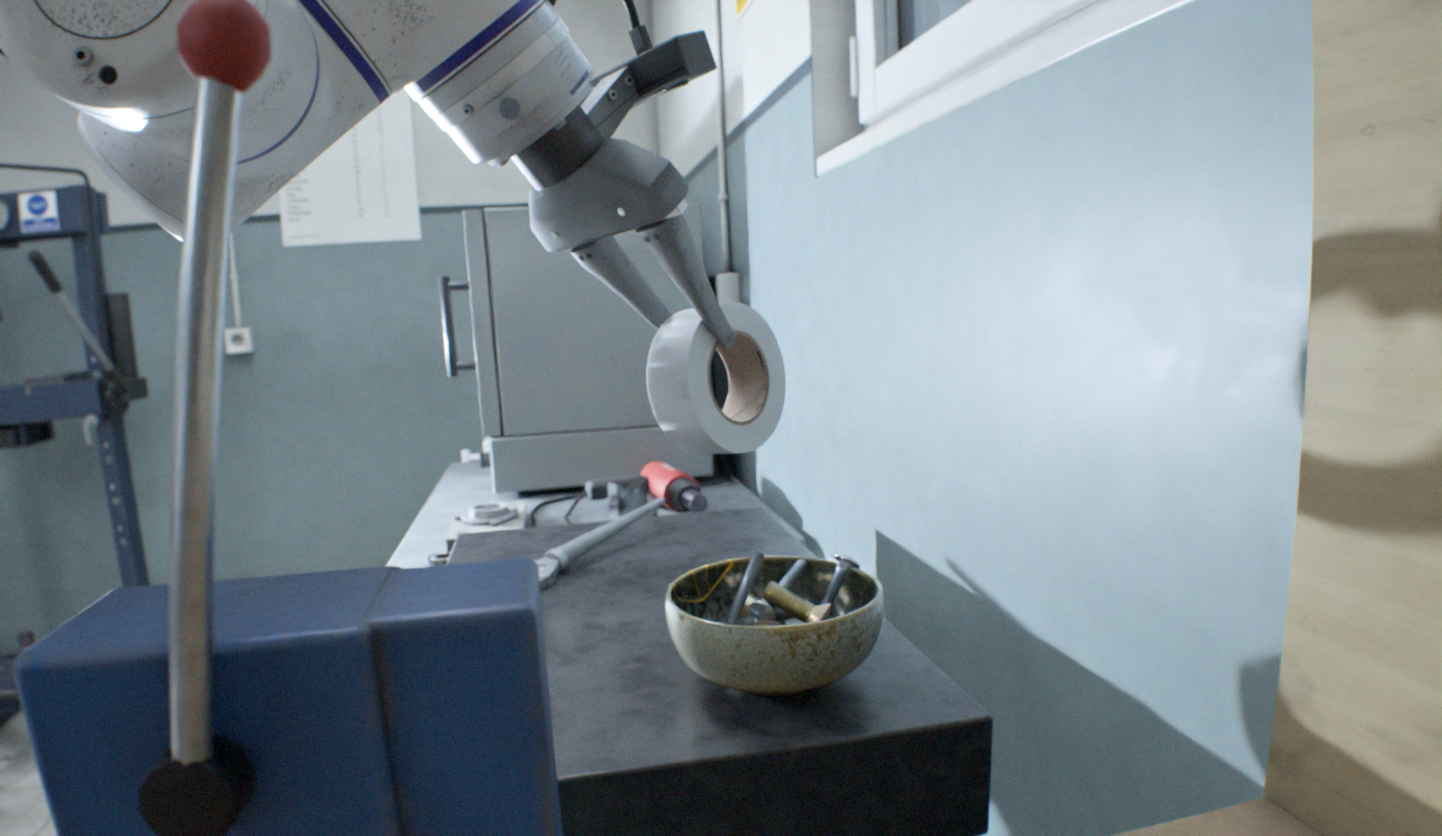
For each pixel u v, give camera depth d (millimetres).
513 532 1082
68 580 2623
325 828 212
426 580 243
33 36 261
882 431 1055
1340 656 390
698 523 1087
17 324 2466
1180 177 522
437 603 223
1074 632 681
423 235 2673
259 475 2695
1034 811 759
